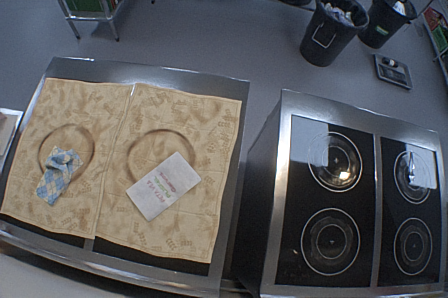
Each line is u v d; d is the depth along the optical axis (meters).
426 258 0.792
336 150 0.910
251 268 0.926
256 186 1.166
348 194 0.858
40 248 0.697
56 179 0.777
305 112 0.951
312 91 2.063
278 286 0.742
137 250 0.748
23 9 2.214
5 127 0.837
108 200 0.789
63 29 2.118
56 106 0.881
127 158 0.839
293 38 2.252
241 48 2.150
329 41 1.814
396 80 2.224
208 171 0.847
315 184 0.861
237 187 1.753
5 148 0.810
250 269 0.937
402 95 2.173
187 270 0.741
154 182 0.814
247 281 0.938
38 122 0.855
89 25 2.145
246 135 1.882
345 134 0.936
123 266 0.728
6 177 0.776
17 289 0.505
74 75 0.932
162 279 0.726
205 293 0.699
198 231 0.782
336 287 0.749
